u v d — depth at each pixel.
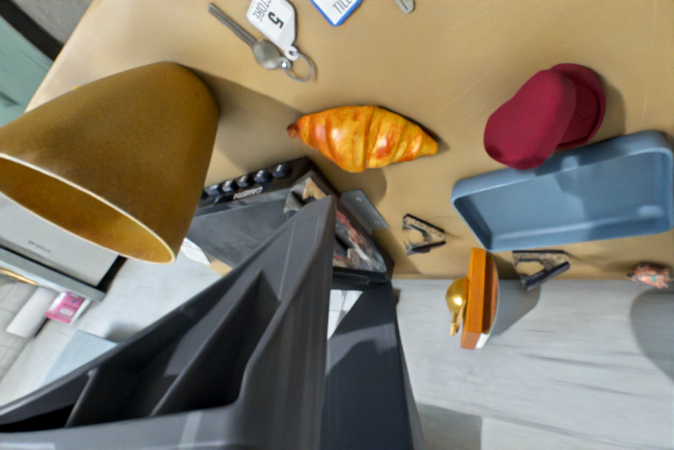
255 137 0.342
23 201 0.255
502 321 0.432
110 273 1.422
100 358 0.081
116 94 0.224
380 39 0.219
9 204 1.088
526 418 0.358
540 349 0.389
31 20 1.209
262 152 0.360
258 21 0.228
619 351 0.348
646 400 0.315
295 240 0.100
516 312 0.429
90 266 1.269
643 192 0.261
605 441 0.314
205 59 0.272
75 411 0.074
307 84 0.267
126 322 1.048
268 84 0.277
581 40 0.187
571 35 0.186
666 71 0.188
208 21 0.241
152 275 1.153
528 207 0.313
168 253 0.287
